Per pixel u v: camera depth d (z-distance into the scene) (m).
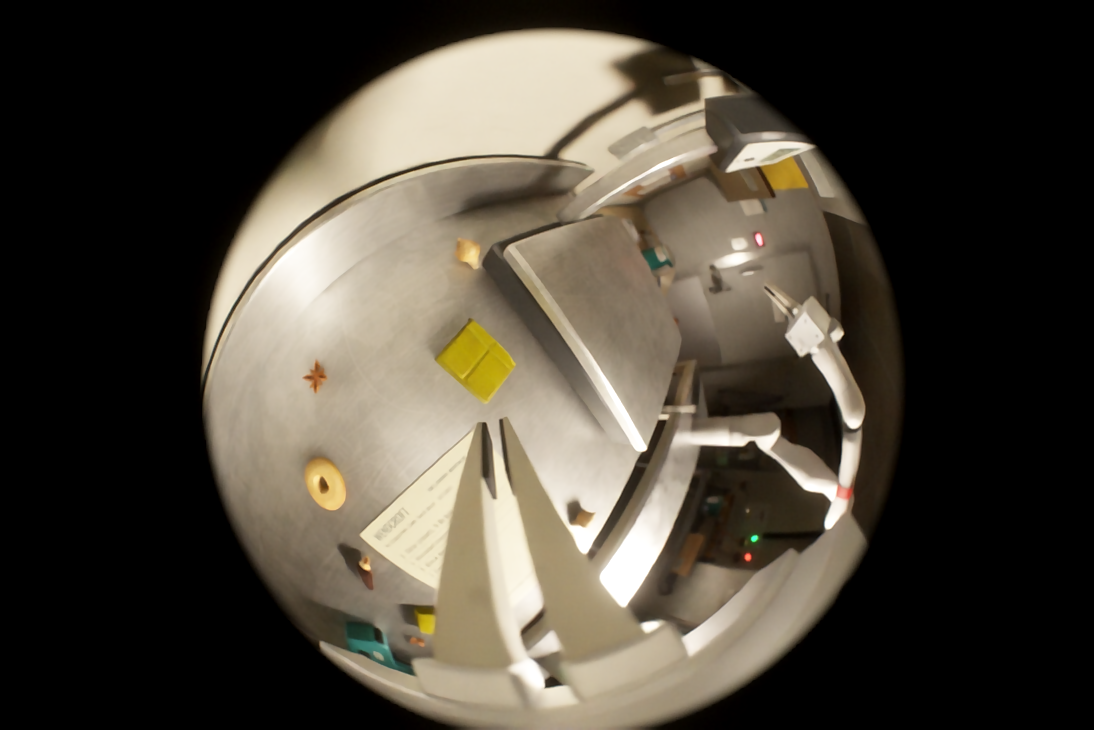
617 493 0.397
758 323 1.120
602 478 0.369
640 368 0.312
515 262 0.197
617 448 0.400
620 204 0.940
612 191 0.190
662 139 0.216
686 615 0.838
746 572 0.792
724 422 0.527
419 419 0.197
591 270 0.259
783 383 1.187
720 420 0.544
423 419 0.200
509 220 0.279
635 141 0.200
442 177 0.127
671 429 0.538
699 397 0.706
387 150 0.052
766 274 0.830
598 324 0.256
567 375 0.300
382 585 0.115
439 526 0.190
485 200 0.235
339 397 0.139
